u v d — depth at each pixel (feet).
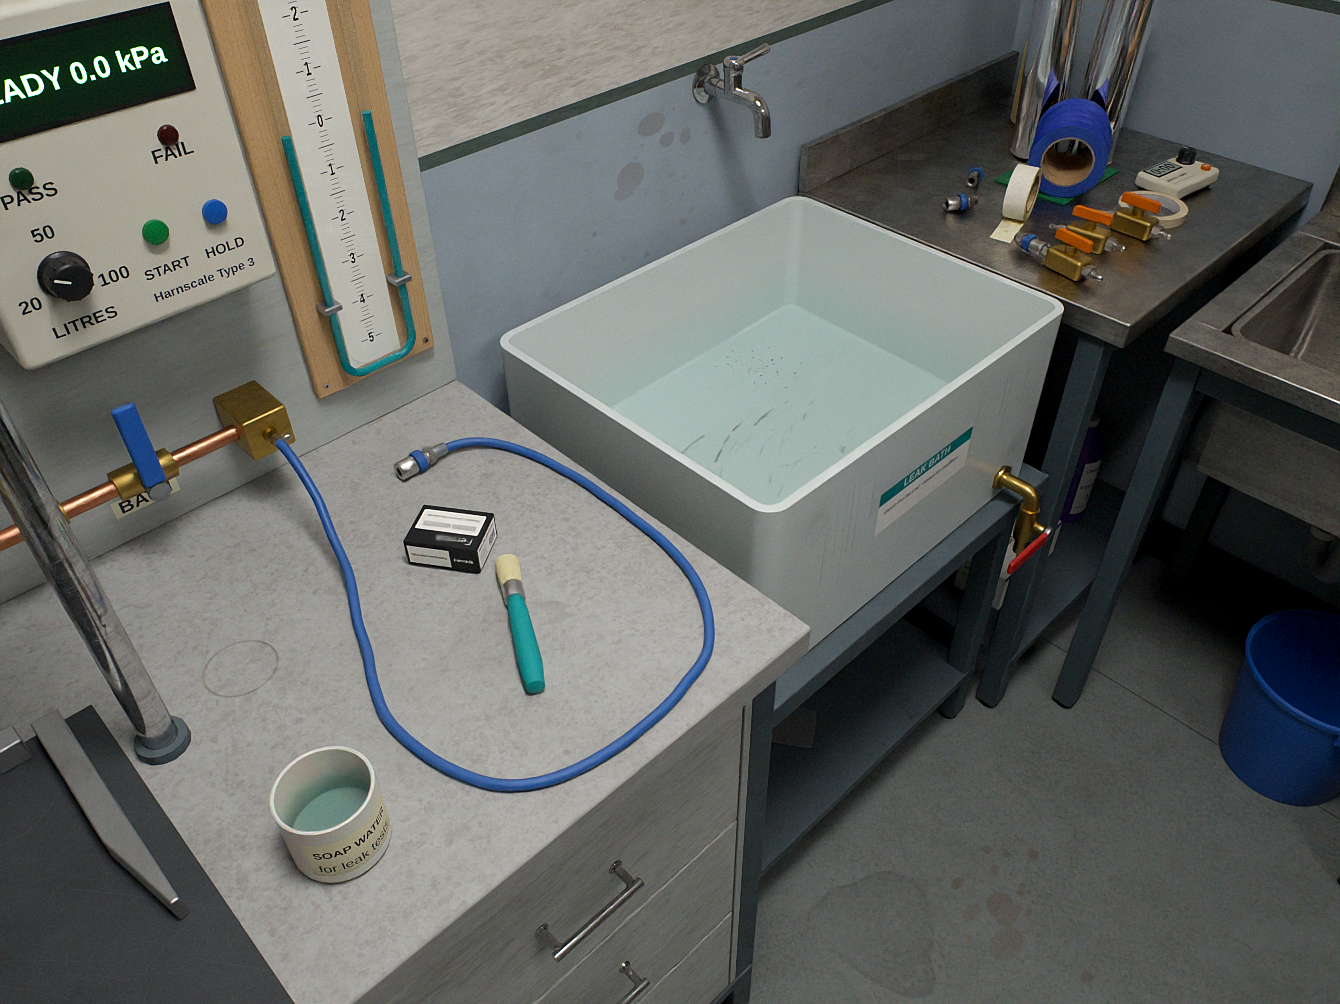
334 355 3.926
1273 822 6.121
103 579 3.600
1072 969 5.494
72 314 2.973
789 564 3.960
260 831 2.865
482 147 4.256
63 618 3.466
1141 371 7.170
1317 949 5.556
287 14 3.216
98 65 2.718
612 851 3.370
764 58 5.176
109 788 2.959
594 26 4.362
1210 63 5.946
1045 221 5.483
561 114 4.458
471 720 3.135
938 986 5.437
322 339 3.856
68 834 2.852
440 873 2.765
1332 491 4.895
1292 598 7.103
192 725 3.134
